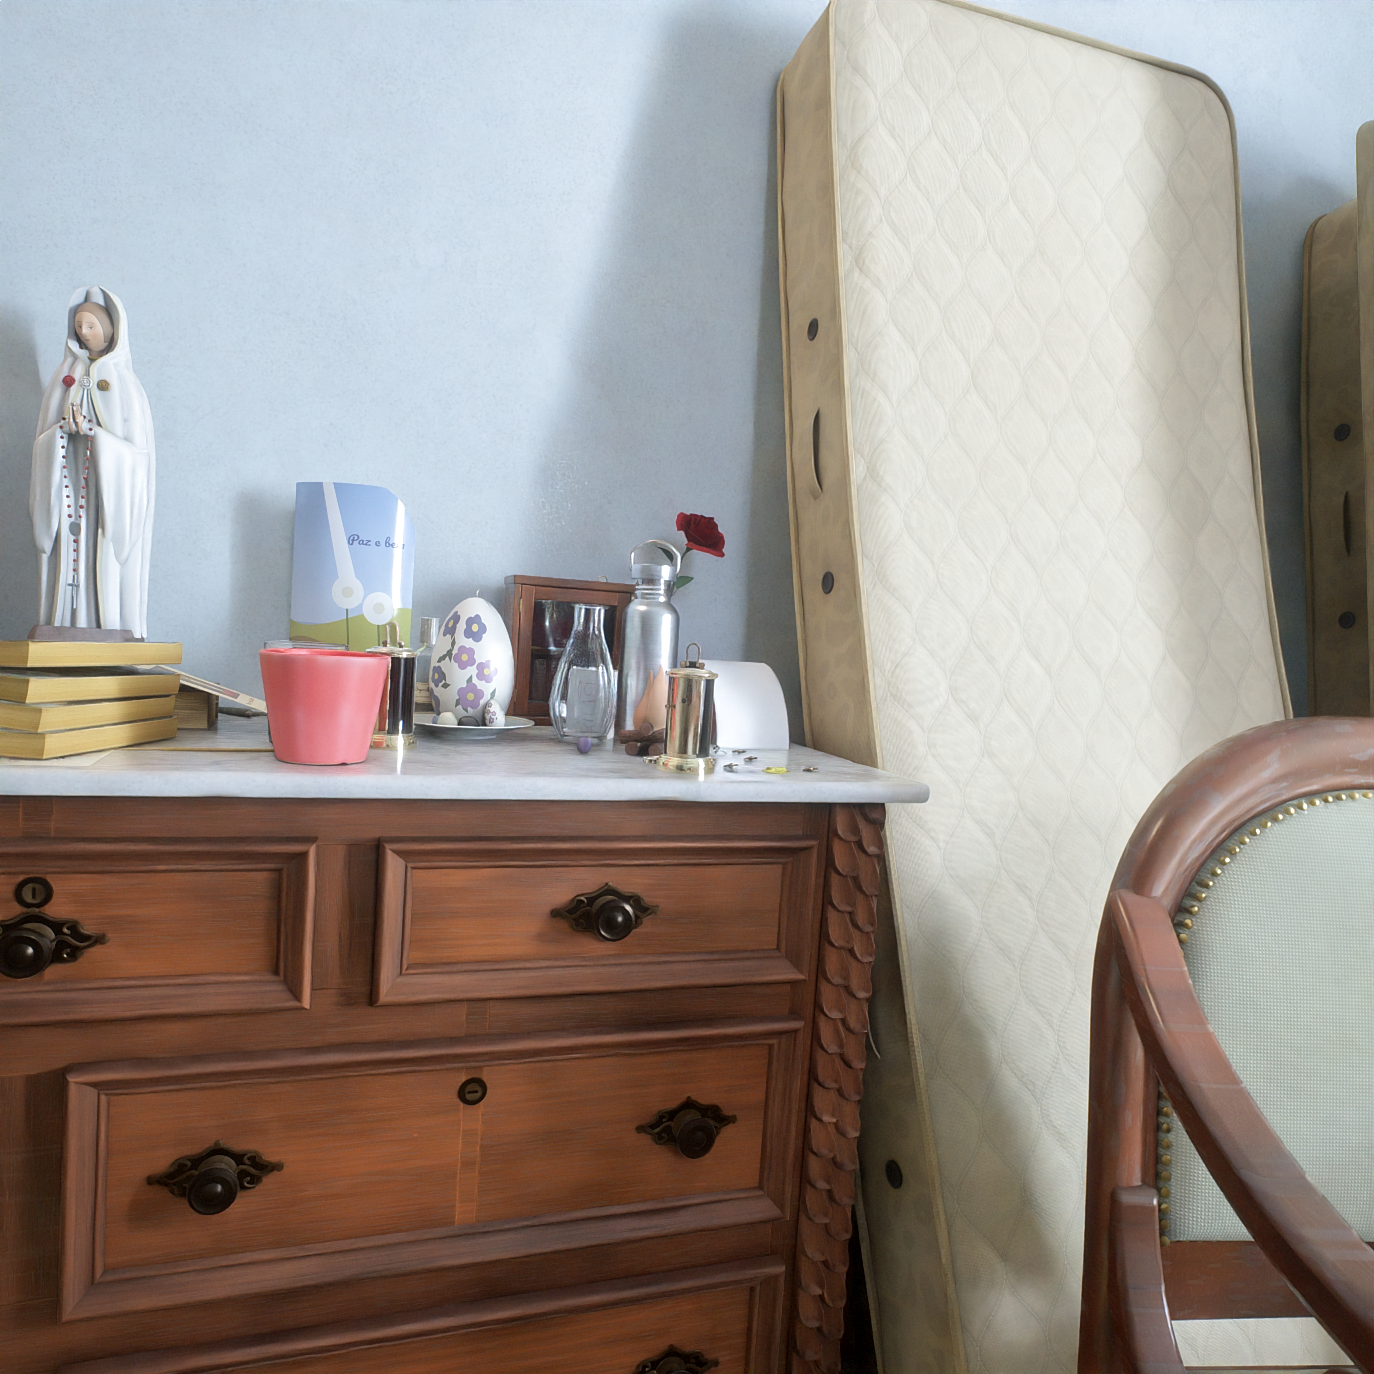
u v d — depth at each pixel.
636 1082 0.975
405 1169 0.908
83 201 1.194
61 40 1.173
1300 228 1.803
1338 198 1.826
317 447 1.300
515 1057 0.926
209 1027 0.846
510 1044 0.911
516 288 1.365
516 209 1.357
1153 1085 0.806
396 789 0.836
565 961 0.937
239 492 1.275
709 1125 0.969
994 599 1.245
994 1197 1.036
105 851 0.789
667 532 1.464
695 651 1.493
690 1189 1.003
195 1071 0.824
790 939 1.008
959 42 1.341
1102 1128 0.801
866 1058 1.147
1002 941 1.130
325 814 0.862
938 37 1.332
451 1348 0.936
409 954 0.893
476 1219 0.934
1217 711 1.348
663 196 1.421
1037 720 1.233
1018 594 1.259
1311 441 1.759
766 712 1.224
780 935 1.009
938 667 1.192
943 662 1.196
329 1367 0.900
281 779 0.806
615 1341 0.990
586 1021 0.955
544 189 1.367
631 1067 0.972
